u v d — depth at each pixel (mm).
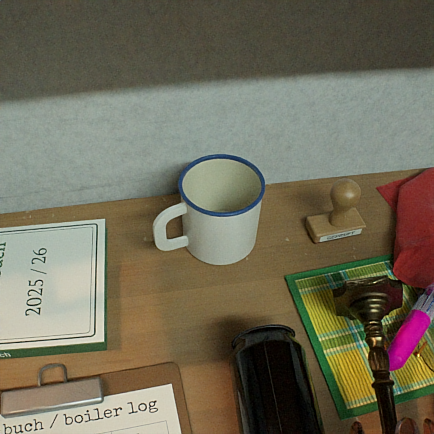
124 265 514
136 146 526
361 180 602
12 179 531
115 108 484
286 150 566
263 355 378
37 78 443
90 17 408
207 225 465
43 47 421
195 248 505
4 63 425
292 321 471
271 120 528
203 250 498
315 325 464
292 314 477
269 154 567
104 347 443
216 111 508
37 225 525
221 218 453
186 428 400
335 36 459
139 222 553
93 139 509
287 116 527
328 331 460
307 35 455
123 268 511
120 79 460
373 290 420
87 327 445
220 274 507
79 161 529
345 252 527
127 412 407
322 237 524
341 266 510
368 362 438
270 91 499
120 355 446
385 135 572
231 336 461
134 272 508
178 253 525
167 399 415
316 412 358
